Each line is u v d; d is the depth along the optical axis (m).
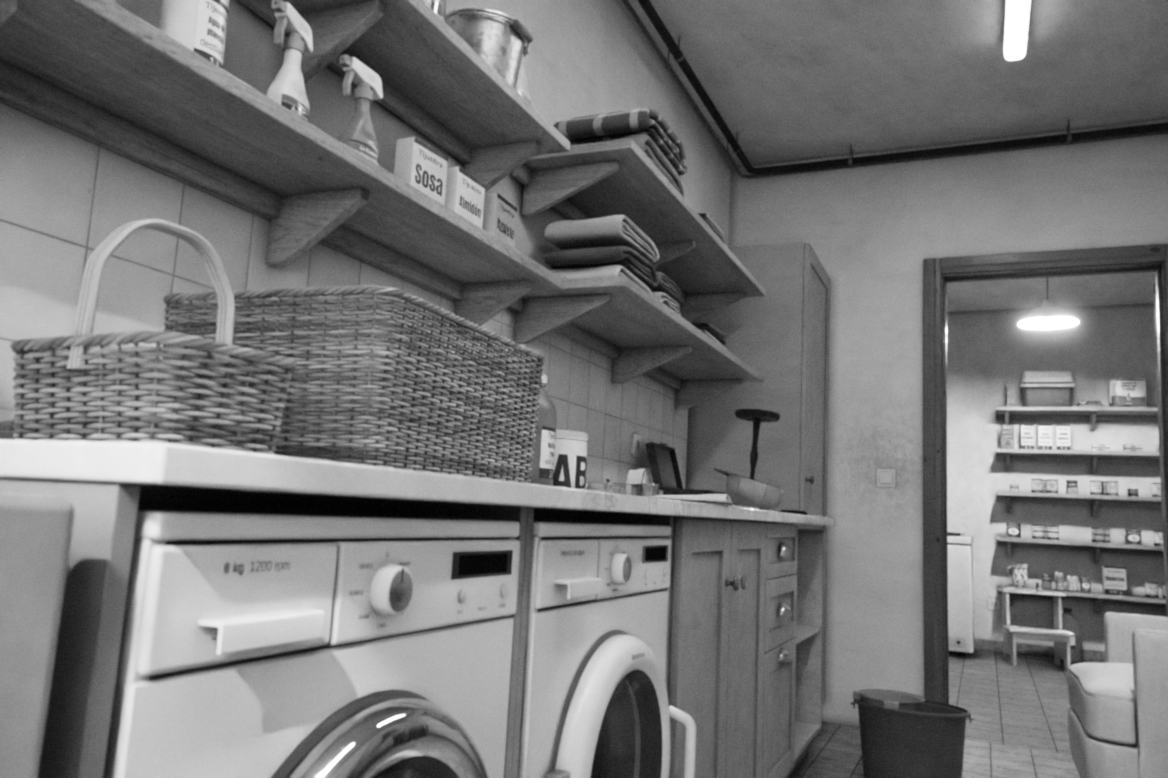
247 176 1.532
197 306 1.168
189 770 0.721
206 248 0.931
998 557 7.100
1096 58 3.469
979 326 7.398
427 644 1.026
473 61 1.803
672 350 3.040
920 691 3.983
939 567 4.013
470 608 1.105
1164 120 3.939
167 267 1.420
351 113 1.848
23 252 1.211
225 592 0.749
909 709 3.147
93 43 1.109
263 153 1.426
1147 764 2.686
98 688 0.654
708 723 2.046
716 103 3.975
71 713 0.653
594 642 1.467
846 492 4.226
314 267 1.729
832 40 3.420
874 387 4.245
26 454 0.704
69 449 0.687
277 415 0.876
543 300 2.441
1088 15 3.191
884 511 4.148
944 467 4.123
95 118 1.285
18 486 0.710
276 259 1.603
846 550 4.188
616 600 1.556
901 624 4.052
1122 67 3.527
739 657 2.311
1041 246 4.053
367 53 1.793
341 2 1.617
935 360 4.144
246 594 0.770
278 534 0.808
